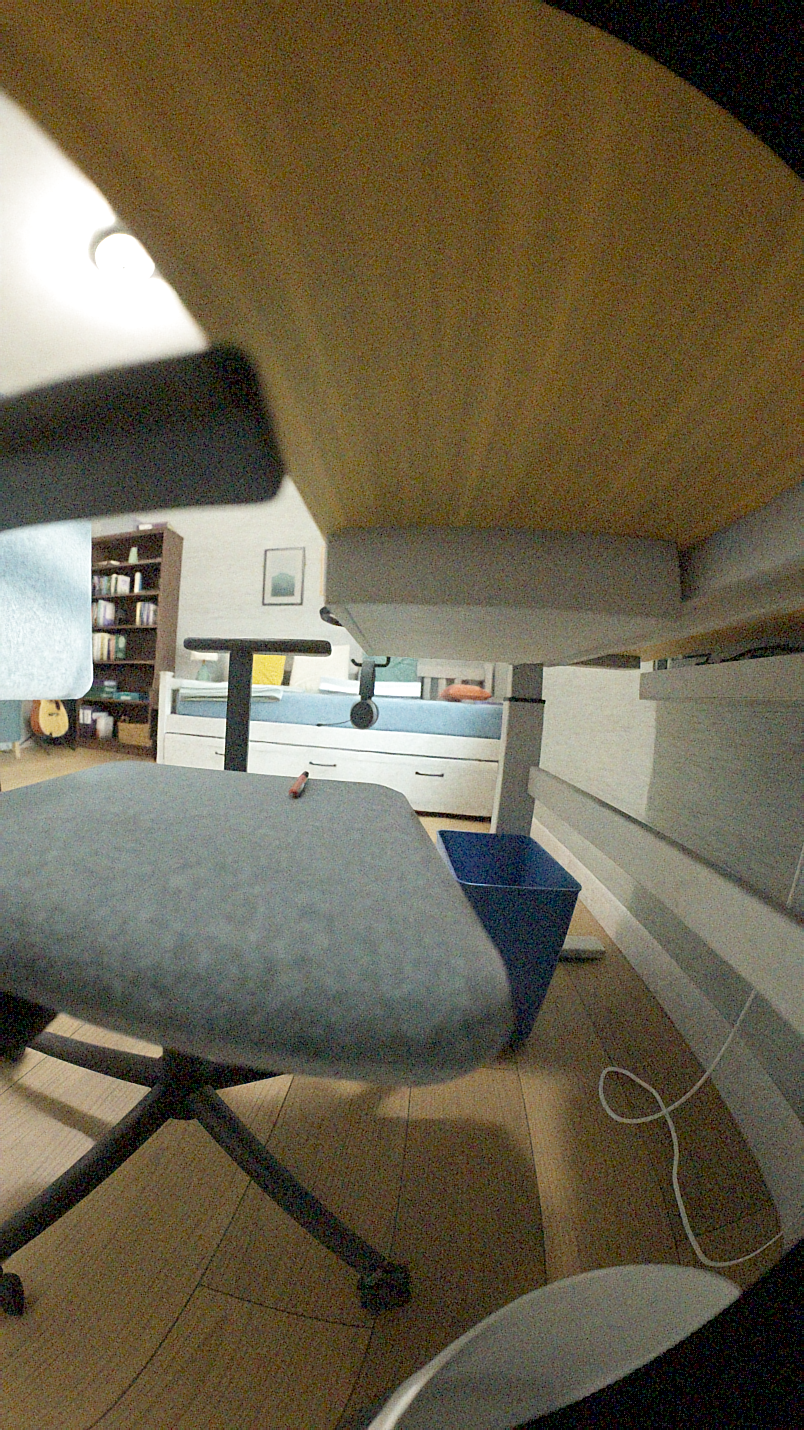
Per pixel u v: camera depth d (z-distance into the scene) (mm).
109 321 1941
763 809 426
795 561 122
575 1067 477
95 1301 178
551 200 51
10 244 1279
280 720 2364
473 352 119
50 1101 443
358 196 66
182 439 92
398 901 221
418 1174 351
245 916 204
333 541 313
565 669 1466
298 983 162
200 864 256
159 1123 355
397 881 249
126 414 84
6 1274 169
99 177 60
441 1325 142
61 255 1416
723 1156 193
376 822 375
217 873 246
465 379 134
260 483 116
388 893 231
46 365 2276
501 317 99
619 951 778
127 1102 468
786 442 89
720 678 396
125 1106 460
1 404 89
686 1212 149
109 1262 230
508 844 825
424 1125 429
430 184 58
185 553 3667
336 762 2206
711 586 201
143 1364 112
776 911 156
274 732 2340
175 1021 158
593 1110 382
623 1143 305
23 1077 475
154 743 3290
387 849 306
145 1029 163
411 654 625
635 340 86
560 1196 264
